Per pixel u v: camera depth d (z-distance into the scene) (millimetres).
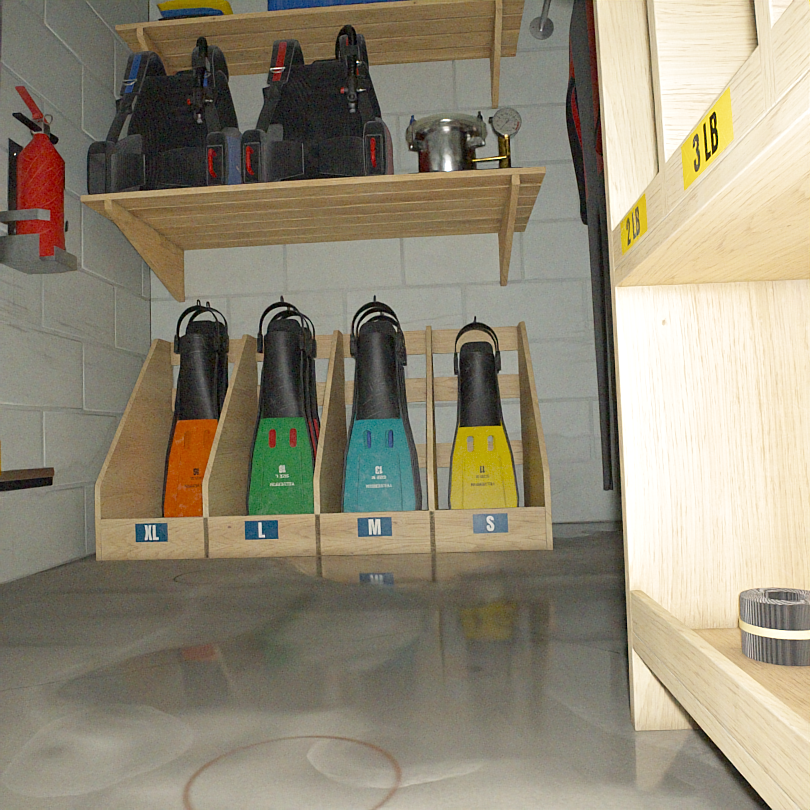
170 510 2247
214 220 2173
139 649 1051
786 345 708
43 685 896
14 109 1710
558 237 2417
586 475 2375
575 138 2366
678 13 544
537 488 1995
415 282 2440
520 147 2441
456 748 679
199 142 2204
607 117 729
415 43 2349
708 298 714
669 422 711
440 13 2182
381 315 2282
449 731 720
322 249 2466
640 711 700
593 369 2390
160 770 650
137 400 2181
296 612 1256
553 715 750
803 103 328
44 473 1685
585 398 2389
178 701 829
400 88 2476
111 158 1999
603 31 734
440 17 2204
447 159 1948
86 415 2020
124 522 1912
